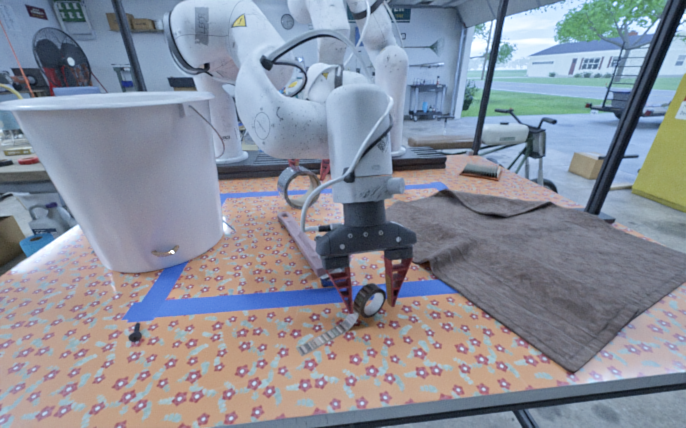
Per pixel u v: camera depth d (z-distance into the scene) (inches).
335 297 16.74
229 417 10.99
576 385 12.00
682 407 43.84
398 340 14.02
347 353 13.41
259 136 13.86
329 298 16.68
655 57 19.35
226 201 29.58
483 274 18.13
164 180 17.14
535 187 31.77
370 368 12.72
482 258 19.52
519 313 15.23
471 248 20.18
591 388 12.21
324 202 28.98
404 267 14.78
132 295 17.17
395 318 15.27
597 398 13.36
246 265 19.68
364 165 12.71
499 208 26.26
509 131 77.92
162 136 16.23
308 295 16.93
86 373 12.71
